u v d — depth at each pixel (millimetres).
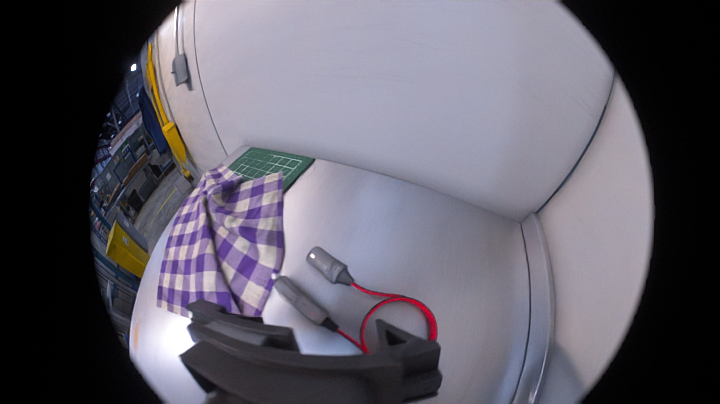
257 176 261
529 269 178
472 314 148
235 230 165
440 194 266
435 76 144
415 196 258
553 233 159
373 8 88
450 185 262
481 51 94
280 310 140
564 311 81
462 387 89
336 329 127
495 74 108
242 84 205
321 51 149
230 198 223
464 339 129
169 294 94
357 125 237
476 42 88
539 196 190
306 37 130
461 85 140
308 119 251
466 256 197
